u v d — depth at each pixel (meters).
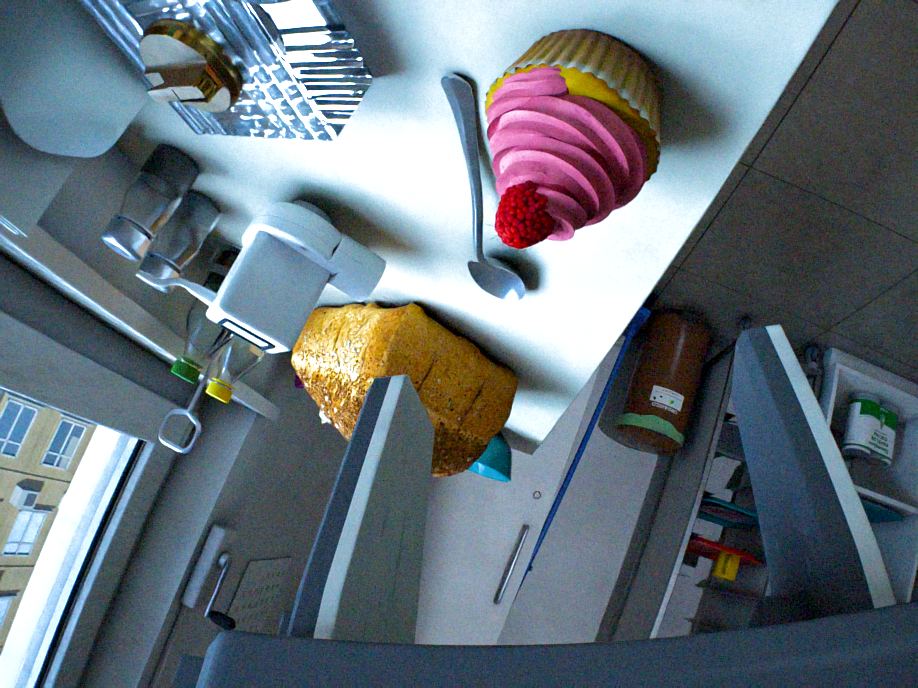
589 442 2.342
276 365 0.940
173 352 0.601
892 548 1.736
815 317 1.799
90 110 0.287
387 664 0.060
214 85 0.206
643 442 2.046
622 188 0.187
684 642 0.053
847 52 0.933
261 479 1.039
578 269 0.341
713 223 1.616
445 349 0.512
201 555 0.868
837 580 0.061
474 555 1.638
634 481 2.283
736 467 2.288
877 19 0.839
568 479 2.010
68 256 0.407
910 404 1.814
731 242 1.657
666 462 2.305
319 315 0.610
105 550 0.739
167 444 0.569
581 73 0.168
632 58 0.179
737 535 2.028
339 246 0.377
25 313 0.507
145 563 0.842
